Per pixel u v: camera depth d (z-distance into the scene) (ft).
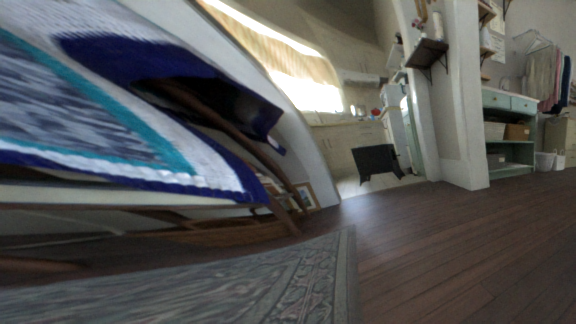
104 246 1.922
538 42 6.106
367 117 7.686
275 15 5.705
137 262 1.649
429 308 1.317
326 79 6.581
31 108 1.219
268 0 5.623
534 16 5.389
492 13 3.923
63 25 1.363
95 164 1.298
